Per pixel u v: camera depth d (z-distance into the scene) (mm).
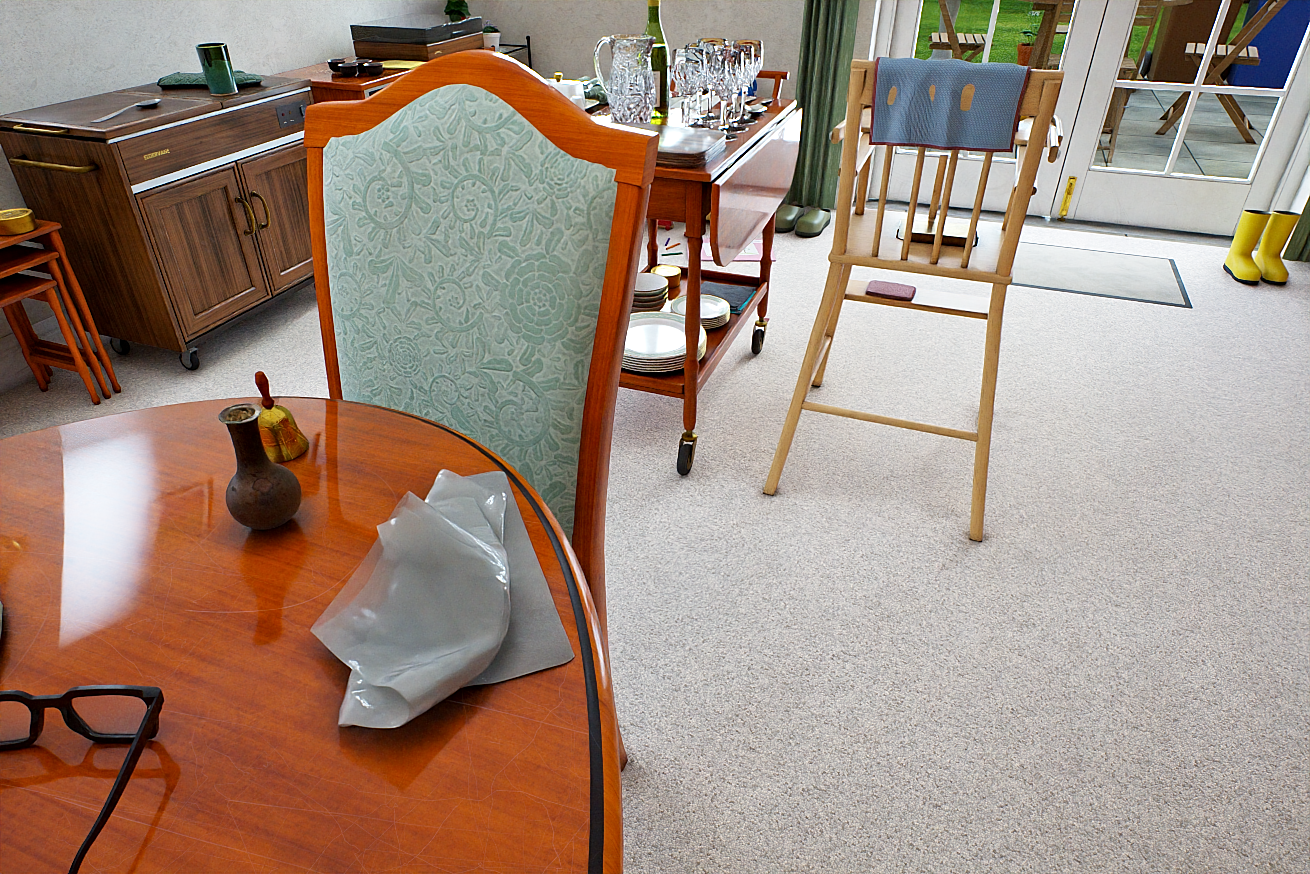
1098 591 1691
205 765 505
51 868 452
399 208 935
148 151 2150
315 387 2413
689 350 1872
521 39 3915
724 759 1365
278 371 2496
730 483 2009
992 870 1208
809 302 2904
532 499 733
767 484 1961
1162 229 3512
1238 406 2301
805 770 1348
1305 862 1216
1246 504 1931
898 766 1353
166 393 2387
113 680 560
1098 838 1248
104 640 591
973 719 1430
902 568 1752
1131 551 1794
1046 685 1491
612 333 899
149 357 2576
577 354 910
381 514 710
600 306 895
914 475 2033
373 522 701
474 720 532
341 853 458
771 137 1954
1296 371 2469
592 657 581
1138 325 2738
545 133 873
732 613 1644
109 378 2361
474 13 3934
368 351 1005
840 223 1711
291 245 2687
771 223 2362
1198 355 2557
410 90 920
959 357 2553
